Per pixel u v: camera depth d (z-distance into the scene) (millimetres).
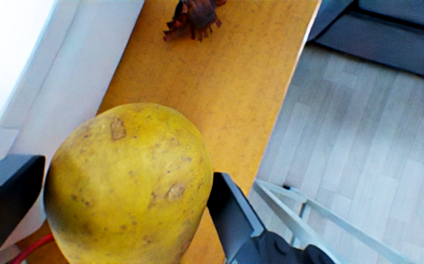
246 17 205
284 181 922
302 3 207
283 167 927
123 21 171
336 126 944
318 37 858
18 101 114
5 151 119
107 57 167
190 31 203
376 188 924
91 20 138
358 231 489
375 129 945
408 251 906
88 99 164
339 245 904
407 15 642
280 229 905
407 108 953
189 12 166
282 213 393
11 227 52
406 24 684
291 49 203
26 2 114
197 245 187
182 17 170
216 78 200
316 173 926
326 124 944
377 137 942
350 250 903
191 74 200
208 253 187
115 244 50
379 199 921
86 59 146
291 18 205
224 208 79
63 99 139
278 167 927
